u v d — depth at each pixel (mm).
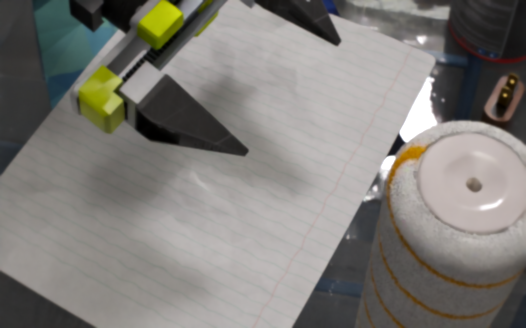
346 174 499
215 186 496
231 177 499
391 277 310
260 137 516
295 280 460
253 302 453
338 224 480
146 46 470
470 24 532
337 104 529
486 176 284
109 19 459
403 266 295
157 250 472
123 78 456
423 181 282
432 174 283
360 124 519
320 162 504
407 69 545
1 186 500
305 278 460
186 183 497
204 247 473
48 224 483
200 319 447
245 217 483
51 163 508
